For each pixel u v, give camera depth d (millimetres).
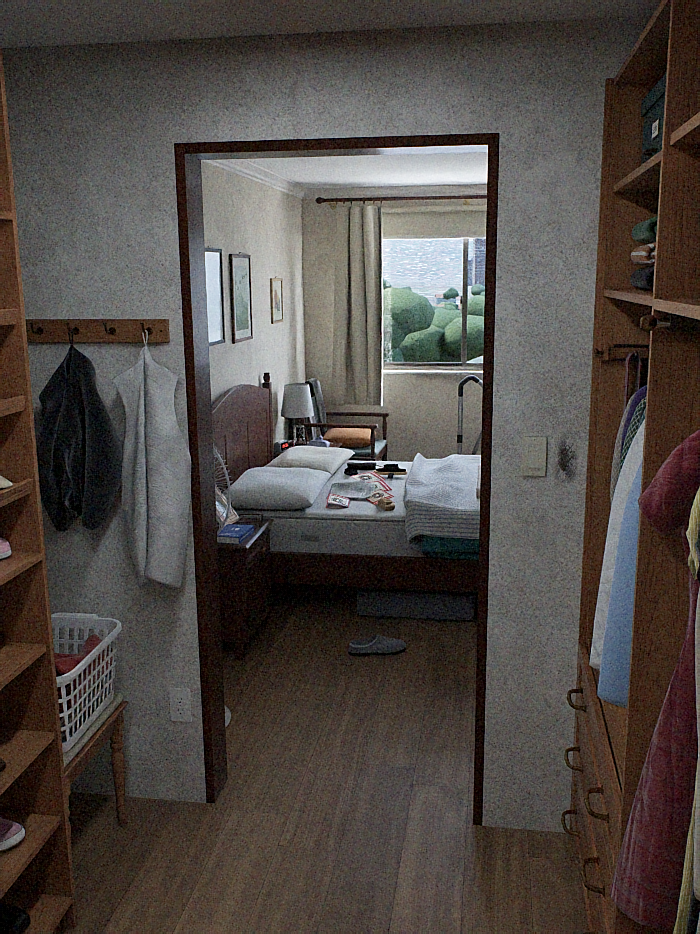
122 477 2719
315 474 4894
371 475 5238
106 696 2688
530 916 2454
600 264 2416
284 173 5794
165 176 2569
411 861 2688
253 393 5399
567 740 2751
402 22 2336
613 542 1969
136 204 2599
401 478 5278
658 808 1642
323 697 3735
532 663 2715
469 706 3646
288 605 4777
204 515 2807
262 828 2854
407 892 2553
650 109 2174
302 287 6986
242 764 3229
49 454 2667
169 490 2627
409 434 7147
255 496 4505
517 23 2344
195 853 2734
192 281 2642
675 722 1603
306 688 3817
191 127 2529
